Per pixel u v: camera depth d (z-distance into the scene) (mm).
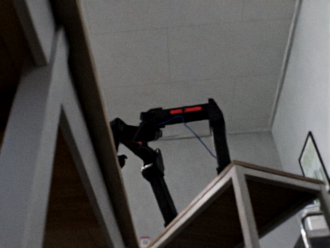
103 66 3329
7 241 432
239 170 1029
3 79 795
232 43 3220
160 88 3570
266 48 3279
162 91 3601
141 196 3695
